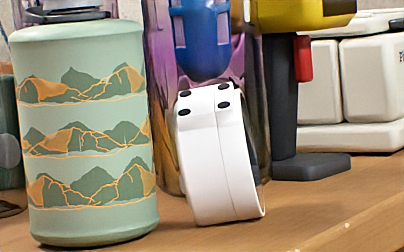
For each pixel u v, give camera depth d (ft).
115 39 2.334
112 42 2.331
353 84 3.287
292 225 2.445
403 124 3.309
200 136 2.419
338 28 3.285
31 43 2.322
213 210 2.453
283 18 2.944
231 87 2.513
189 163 2.411
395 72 3.249
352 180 2.939
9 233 2.629
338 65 3.318
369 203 2.614
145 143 2.415
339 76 3.322
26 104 2.367
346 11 2.993
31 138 2.372
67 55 2.306
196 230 2.480
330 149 3.362
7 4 8.253
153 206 2.440
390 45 3.232
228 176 2.408
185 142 2.420
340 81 3.327
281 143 3.100
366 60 3.257
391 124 3.264
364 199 2.668
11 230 2.663
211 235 2.415
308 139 3.383
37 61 2.325
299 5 2.909
